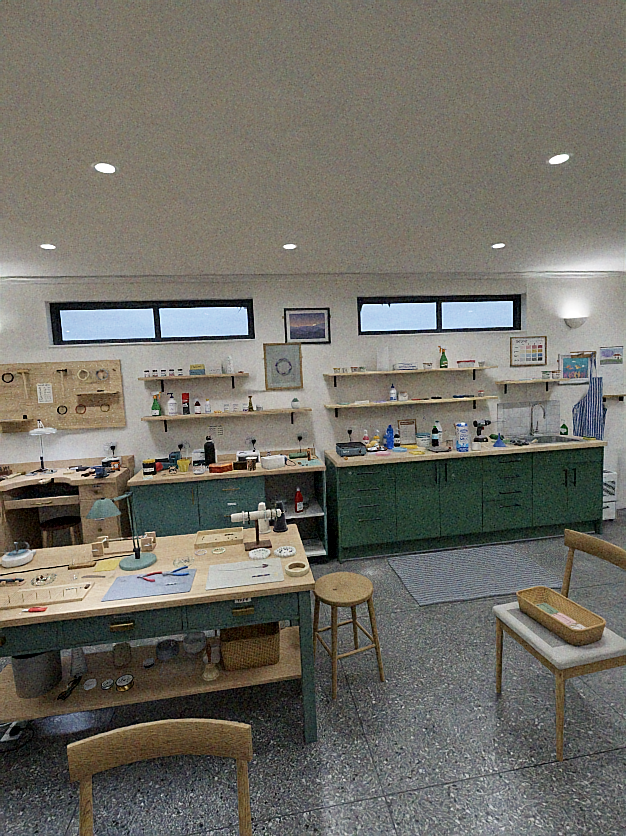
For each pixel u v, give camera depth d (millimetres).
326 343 4059
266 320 3971
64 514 3844
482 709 2045
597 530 4086
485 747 1840
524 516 3909
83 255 3084
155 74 1303
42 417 3715
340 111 1528
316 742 1904
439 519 3781
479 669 2317
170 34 1155
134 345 3812
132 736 1044
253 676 2032
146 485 3371
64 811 1646
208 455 3664
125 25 1119
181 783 1739
